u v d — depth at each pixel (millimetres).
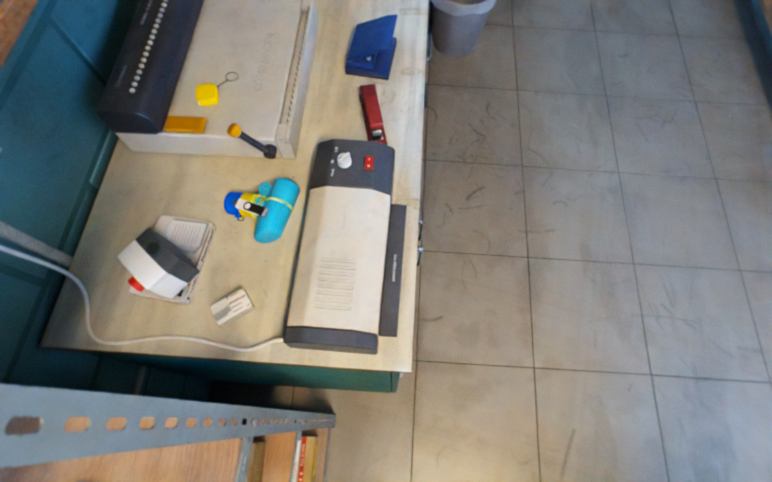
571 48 2035
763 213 1702
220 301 723
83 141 792
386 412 1399
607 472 1338
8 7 360
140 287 676
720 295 1567
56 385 764
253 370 909
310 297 673
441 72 1964
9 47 362
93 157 821
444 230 1655
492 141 1819
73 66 759
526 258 1615
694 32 2086
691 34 2081
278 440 838
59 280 756
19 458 209
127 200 816
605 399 1422
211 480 513
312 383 1165
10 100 645
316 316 661
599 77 1967
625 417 1401
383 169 773
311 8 921
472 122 1856
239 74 849
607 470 1340
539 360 1469
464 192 1721
